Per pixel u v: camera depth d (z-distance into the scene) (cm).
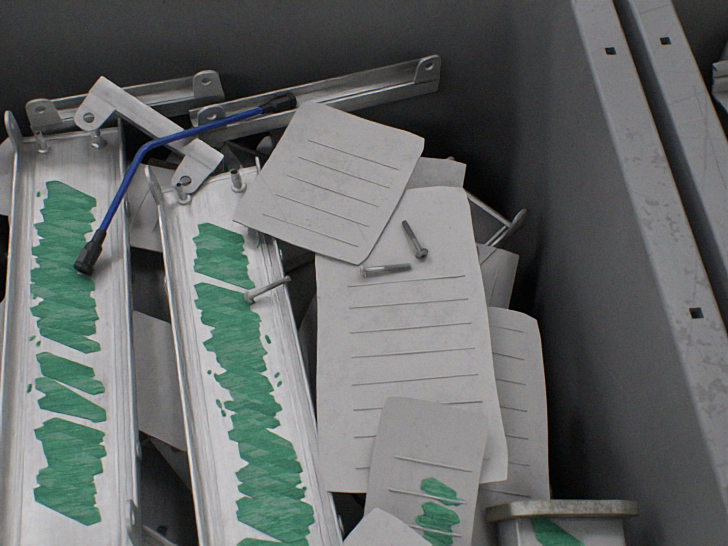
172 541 71.3
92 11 92.5
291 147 88.9
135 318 83.1
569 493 95.6
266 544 68.3
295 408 74.8
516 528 67.3
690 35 105.5
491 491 72.1
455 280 79.2
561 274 93.1
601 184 79.0
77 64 99.1
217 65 101.3
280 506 69.9
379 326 77.0
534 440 76.1
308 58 101.7
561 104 89.2
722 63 99.6
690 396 63.4
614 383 79.0
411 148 88.4
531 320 82.0
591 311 84.1
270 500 70.3
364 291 79.3
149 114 89.8
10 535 67.0
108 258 83.8
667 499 68.7
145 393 79.1
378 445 68.5
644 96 78.0
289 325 79.5
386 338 76.3
